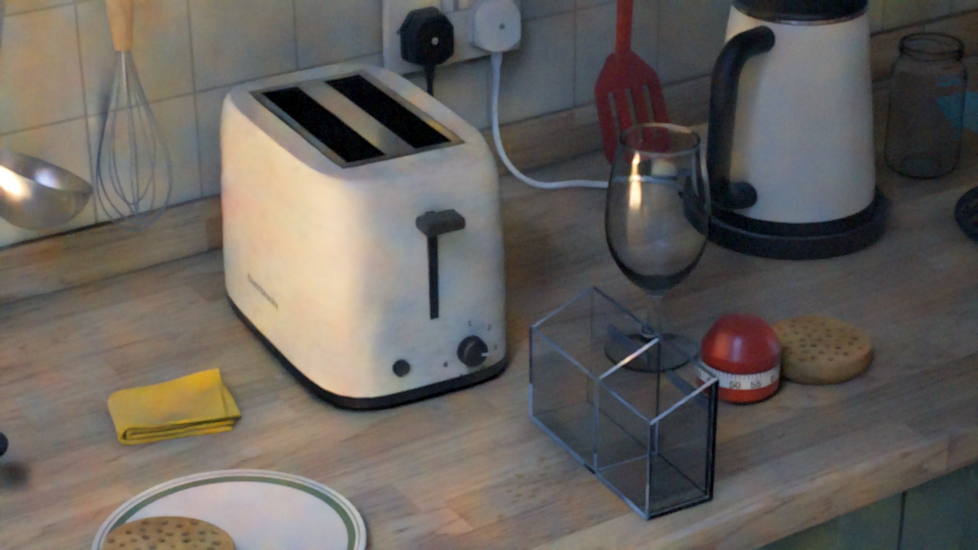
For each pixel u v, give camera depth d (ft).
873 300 5.766
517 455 5.030
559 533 4.720
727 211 6.065
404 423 5.173
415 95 5.485
